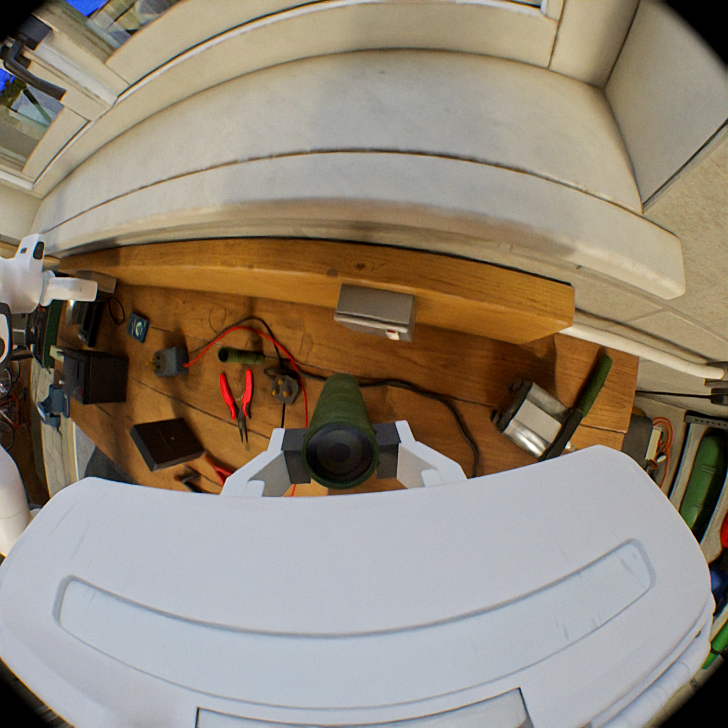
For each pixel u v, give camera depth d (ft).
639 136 0.268
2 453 0.635
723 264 0.254
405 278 0.946
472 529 0.182
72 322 2.565
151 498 0.206
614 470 0.200
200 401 1.918
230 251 1.131
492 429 1.449
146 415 2.087
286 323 1.769
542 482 0.212
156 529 0.175
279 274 1.098
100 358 1.848
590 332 0.914
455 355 1.520
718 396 0.694
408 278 0.944
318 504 0.220
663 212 0.290
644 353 0.836
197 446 1.859
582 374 1.325
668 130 0.173
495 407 1.461
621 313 0.851
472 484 0.229
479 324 1.209
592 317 1.037
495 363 1.464
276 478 0.322
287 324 1.767
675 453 3.025
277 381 1.652
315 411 0.383
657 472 3.141
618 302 0.776
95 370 1.804
